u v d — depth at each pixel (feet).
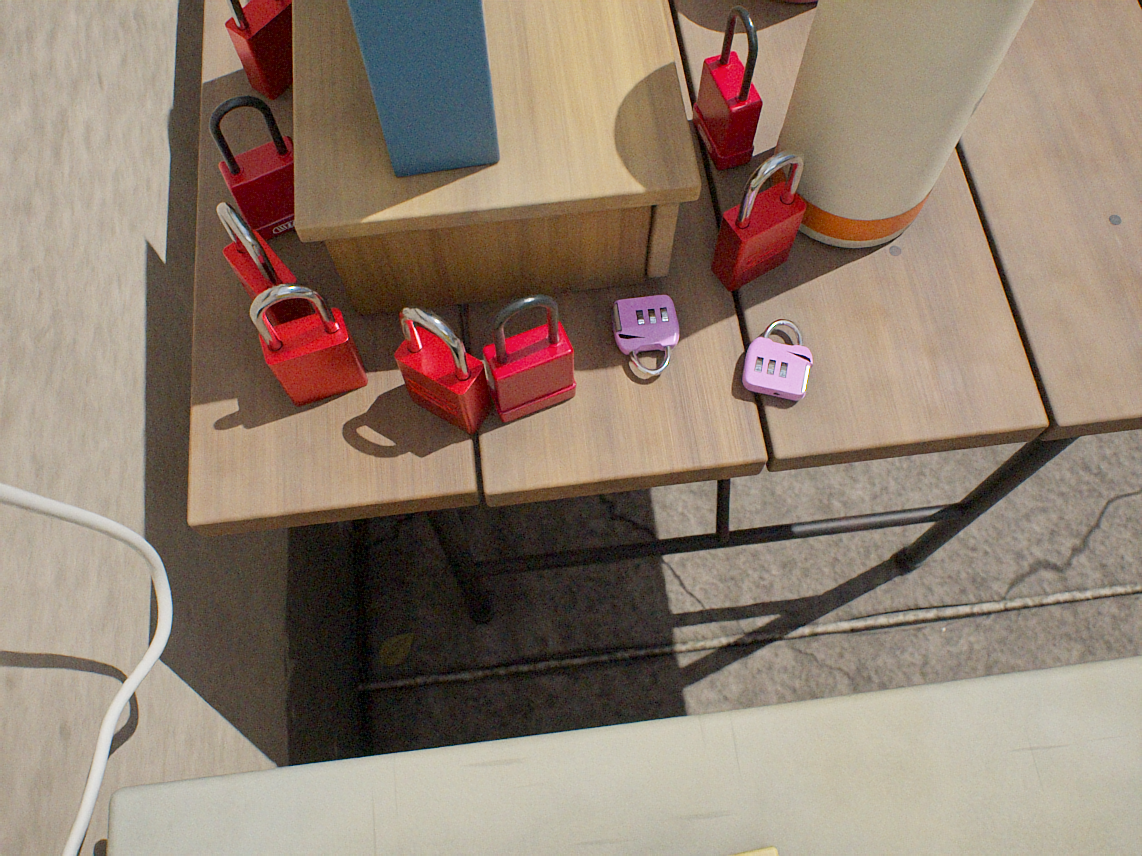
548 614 3.872
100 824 1.584
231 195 1.722
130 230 2.009
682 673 3.781
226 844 1.313
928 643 3.815
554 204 1.327
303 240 1.332
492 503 1.548
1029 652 3.799
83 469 1.676
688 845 1.308
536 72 1.404
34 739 1.417
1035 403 1.555
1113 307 1.622
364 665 3.815
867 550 3.962
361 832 1.317
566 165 1.340
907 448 1.555
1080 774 1.338
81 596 1.614
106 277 1.863
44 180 1.652
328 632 3.373
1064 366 1.580
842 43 1.307
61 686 1.513
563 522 4.023
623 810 1.326
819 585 3.908
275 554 2.821
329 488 1.509
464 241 1.461
